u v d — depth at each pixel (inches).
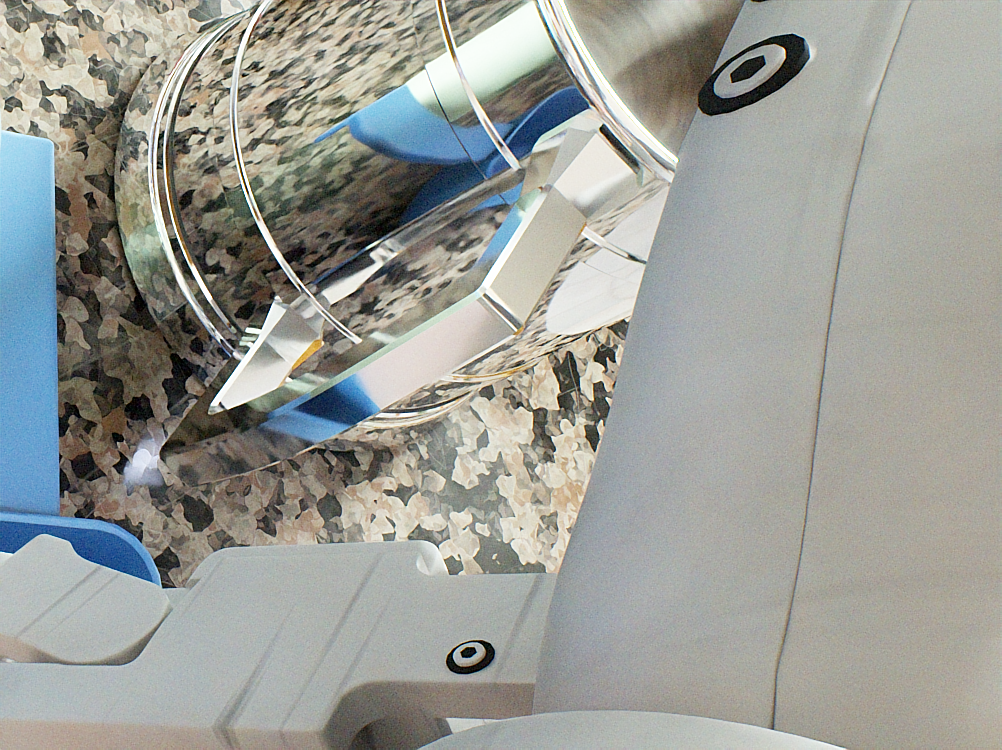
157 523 13.70
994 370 3.90
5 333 11.95
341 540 14.42
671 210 4.87
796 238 4.41
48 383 11.98
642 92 14.18
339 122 12.18
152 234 14.03
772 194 4.57
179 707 5.49
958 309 4.02
